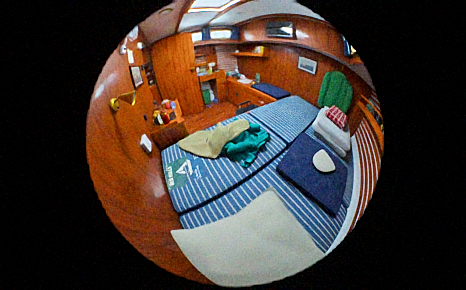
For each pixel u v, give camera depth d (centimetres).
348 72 38.1
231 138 63.3
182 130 76.9
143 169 33.5
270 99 130.3
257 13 50.5
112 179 10.0
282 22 49.9
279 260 8.4
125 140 25.3
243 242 15.3
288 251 10.4
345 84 51.2
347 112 68.6
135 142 34.5
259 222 19.7
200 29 95.6
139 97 49.7
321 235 18.5
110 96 13.2
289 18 38.7
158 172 49.2
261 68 172.1
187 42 98.2
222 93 220.0
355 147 55.0
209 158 62.7
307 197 40.6
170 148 69.7
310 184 41.9
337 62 45.8
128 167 22.0
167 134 69.8
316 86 100.2
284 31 60.9
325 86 82.1
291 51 98.5
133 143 32.1
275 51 121.7
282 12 31.0
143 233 8.8
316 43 44.1
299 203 39.3
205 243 15.7
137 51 31.0
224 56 196.2
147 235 9.6
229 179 54.0
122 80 21.5
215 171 56.8
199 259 10.6
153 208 24.3
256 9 39.0
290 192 45.0
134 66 32.6
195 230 20.6
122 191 12.5
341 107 73.0
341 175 39.0
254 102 163.8
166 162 60.9
